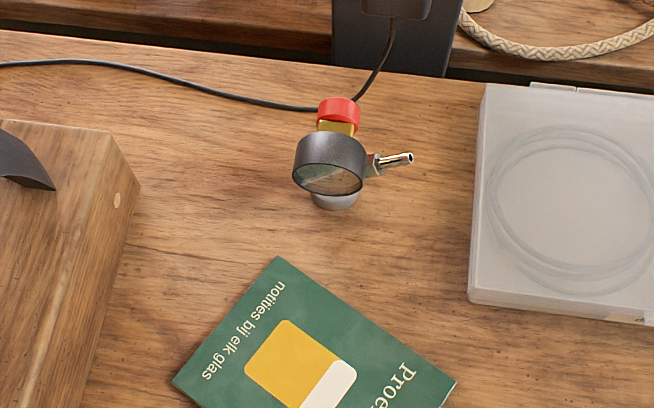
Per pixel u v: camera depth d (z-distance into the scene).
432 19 0.511
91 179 0.401
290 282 0.444
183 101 0.511
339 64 0.578
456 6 0.495
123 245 0.460
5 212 0.393
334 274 0.453
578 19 0.612
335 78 0.517
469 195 0.476
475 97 0.509
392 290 0.448
